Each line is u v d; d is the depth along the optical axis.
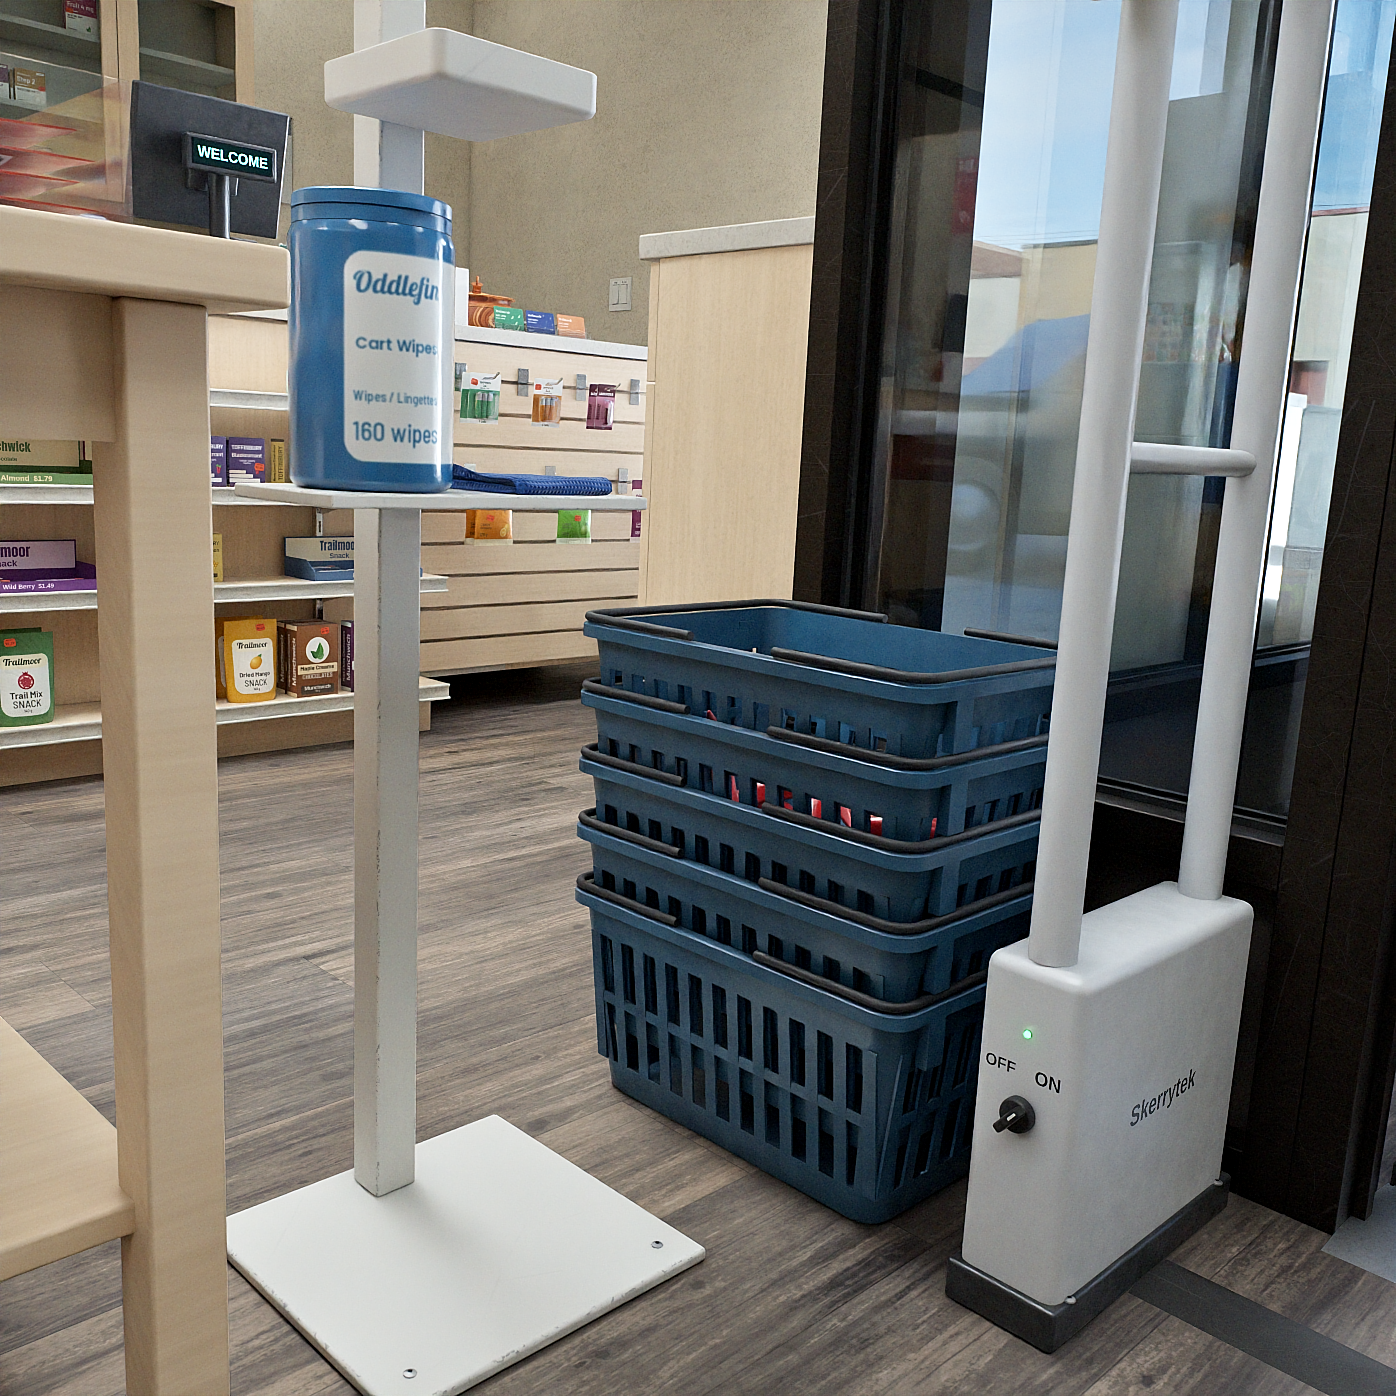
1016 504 1.930
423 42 0.869
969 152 1.511
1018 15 1.853
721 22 4.358
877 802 1.095
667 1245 1.120
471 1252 1.097
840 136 1.472
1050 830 0.992
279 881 2.004
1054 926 1.000
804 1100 1.211
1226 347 2.248
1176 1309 1.085
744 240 1.674
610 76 4.754
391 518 1.065
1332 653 1.154
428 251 0.904
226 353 2.697
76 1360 0.966
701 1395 0.962
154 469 0.669
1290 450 3.100
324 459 0.909
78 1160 0.788
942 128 1.507
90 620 2.595
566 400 3.312
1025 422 1.907
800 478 1.561
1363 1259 1.168
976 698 1.107
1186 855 1.186
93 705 2.597
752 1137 1.262
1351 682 1.145
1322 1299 1.111
